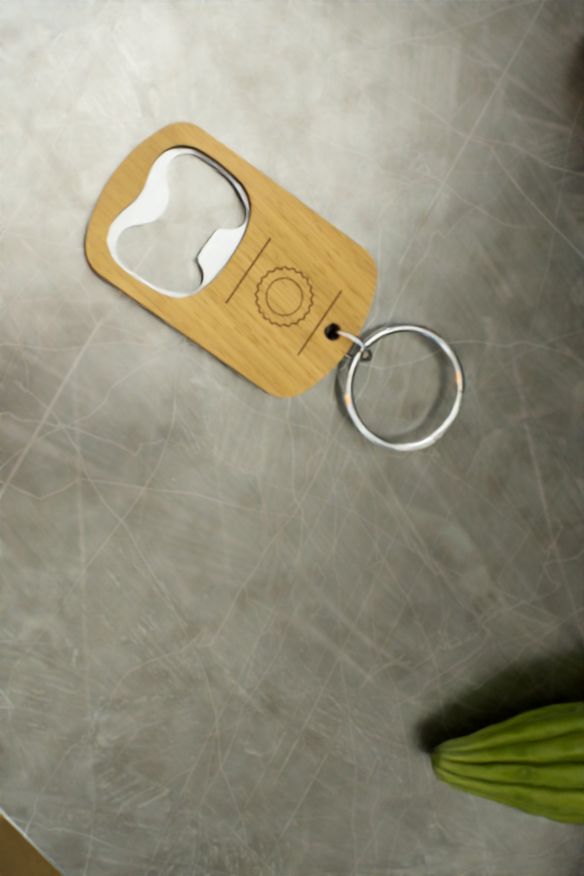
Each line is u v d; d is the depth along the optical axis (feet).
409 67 0.784
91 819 0.825
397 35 0.777
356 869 0.890
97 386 0.770
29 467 0.768
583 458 0.873
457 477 0.849
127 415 0.778
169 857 0.846
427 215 0.807
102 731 0.814
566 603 0.893
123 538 0.793
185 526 0.803
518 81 0.806
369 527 0.838
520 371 0.847
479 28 0.791
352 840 0.884
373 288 0.780
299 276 0.768
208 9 0.742
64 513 0.779
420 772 0.887
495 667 0.887
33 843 0.818
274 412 0.804
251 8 0.749
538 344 0.846
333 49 0.768
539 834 0.930
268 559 0.823
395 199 0.799
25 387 0.758
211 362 0.787
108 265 0.740
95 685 0.807
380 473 0.833
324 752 0.862
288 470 0.814
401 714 0.873
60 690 0.801
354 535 0.836
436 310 0.821
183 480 0.796
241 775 0.849
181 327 0.756
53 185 0.738
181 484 0.797
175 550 0.804
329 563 0.835
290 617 0.835
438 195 0.806
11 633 0.785
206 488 0.802
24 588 0.781
